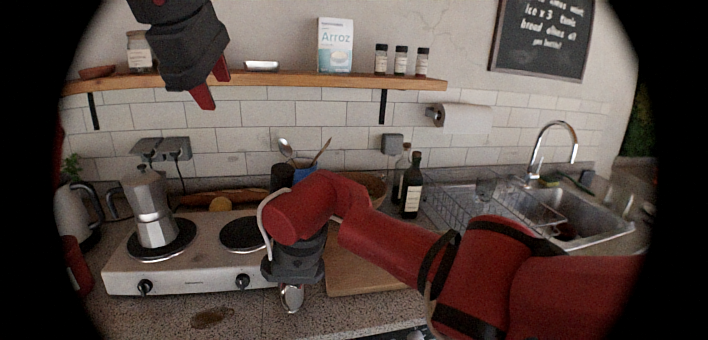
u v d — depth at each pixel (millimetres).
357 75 836
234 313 566
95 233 722
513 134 1278
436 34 1011
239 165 1040
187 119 927
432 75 1076
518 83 1179
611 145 1515
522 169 1370
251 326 541
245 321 550
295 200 352
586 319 158
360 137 1106
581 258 197
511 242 249
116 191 542
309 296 628
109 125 864
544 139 1339
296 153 1073
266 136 1018
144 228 593
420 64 884
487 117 1060
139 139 911
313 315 580
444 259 289
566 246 835
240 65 906
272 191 402
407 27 978
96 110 831
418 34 997
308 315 579
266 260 494
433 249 290
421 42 1012
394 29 971
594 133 1418
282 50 918
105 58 782
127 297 559
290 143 1050
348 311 596
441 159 1241
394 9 941
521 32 1062
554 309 183
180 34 256
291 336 528
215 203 861
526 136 1302
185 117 923
